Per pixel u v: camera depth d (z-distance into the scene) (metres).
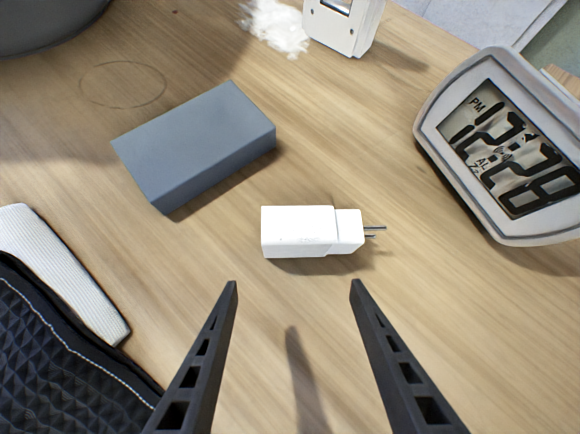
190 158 0.187
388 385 0.075
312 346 0.167
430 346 0.170
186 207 0.200
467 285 0.186
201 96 0.209
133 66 0.254
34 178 0.205
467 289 0.185
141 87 0.244
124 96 0.239
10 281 0.149
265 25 0.282
